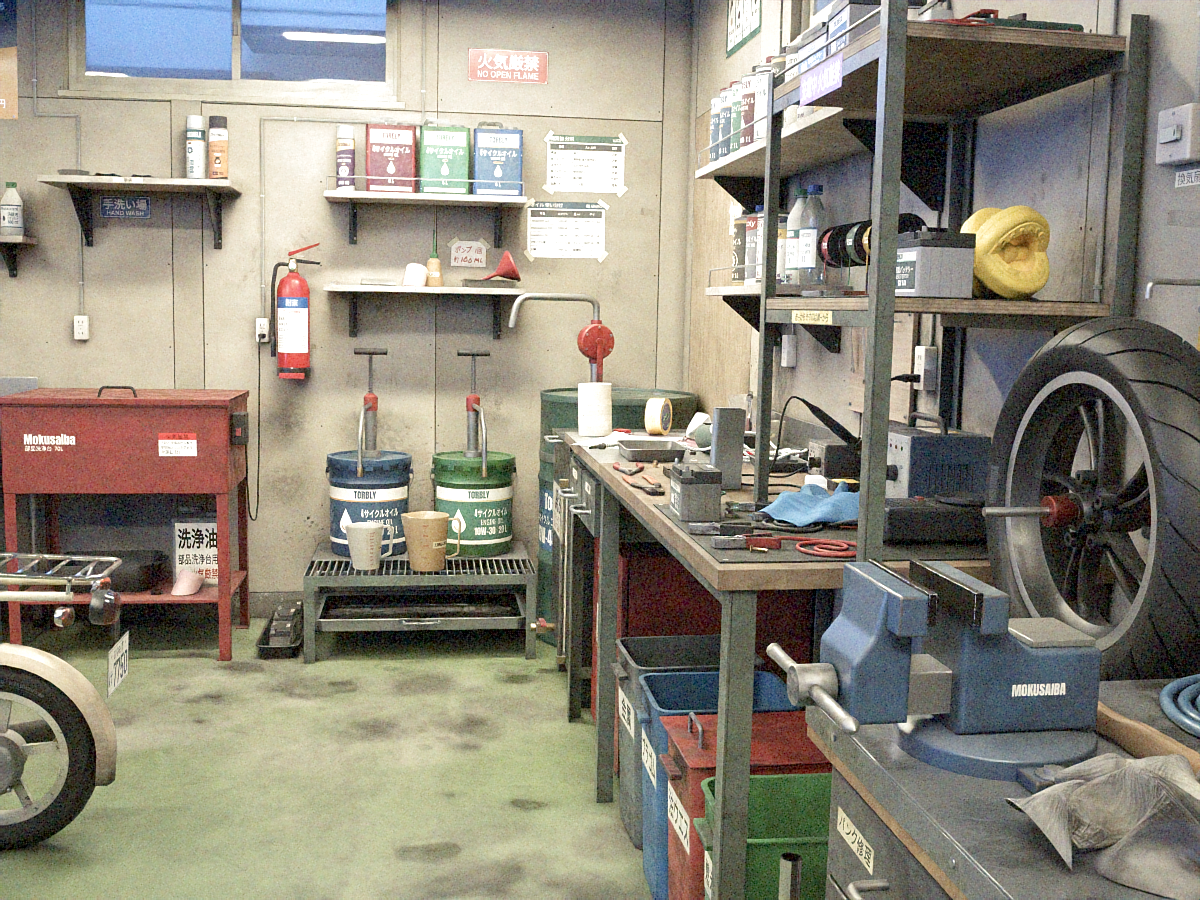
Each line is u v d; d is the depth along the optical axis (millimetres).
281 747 3192
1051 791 814
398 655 4065
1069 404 1425
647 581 2899
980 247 1721
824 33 1962
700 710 2293
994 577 1532
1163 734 922
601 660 2839
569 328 4541
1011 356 2028
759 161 2933
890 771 912
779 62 2710
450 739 3285
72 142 4200
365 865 2527
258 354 4273
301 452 4451
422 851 2601
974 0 2161
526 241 4477
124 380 4326
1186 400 1187
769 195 2115
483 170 4272
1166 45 1592
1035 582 1482
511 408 4546
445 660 4020
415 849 2609
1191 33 1538
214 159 4151
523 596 4637
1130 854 736
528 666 3975
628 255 4539
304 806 2818
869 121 2264
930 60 1720
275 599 4498
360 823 2734
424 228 4417
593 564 3482
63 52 4158
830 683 931
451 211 4424
